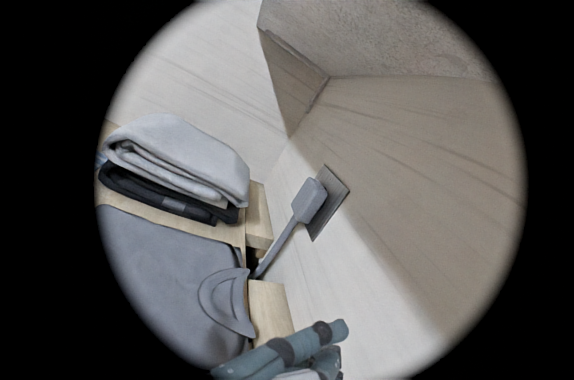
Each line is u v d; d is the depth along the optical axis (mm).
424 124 231
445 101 215
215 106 534
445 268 157
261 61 515
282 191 530
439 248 168
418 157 223
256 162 653
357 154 320
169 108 495
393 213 224
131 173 299
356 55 328
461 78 204
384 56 274
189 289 220
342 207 302
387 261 207
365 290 215
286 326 279
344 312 225
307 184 346
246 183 444
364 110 350
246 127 590
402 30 194
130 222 228
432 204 189
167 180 306
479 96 179
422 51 207
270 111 589
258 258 497
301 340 112
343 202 305
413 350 147
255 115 581
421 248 182
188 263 246
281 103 587
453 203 172
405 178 228
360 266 234
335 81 512
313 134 500
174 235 264
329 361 111
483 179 156
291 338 111
